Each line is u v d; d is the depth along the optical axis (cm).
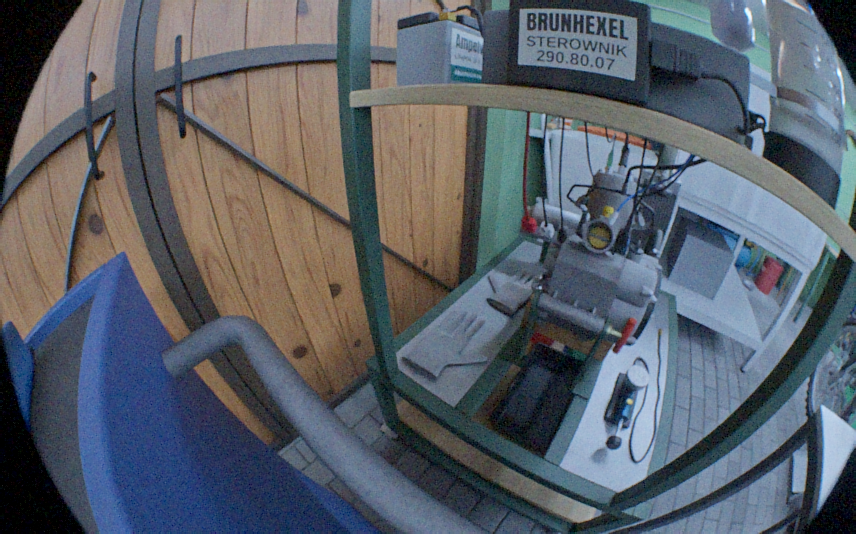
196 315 43.1
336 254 74.0
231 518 6.1
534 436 67.6
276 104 44.9
